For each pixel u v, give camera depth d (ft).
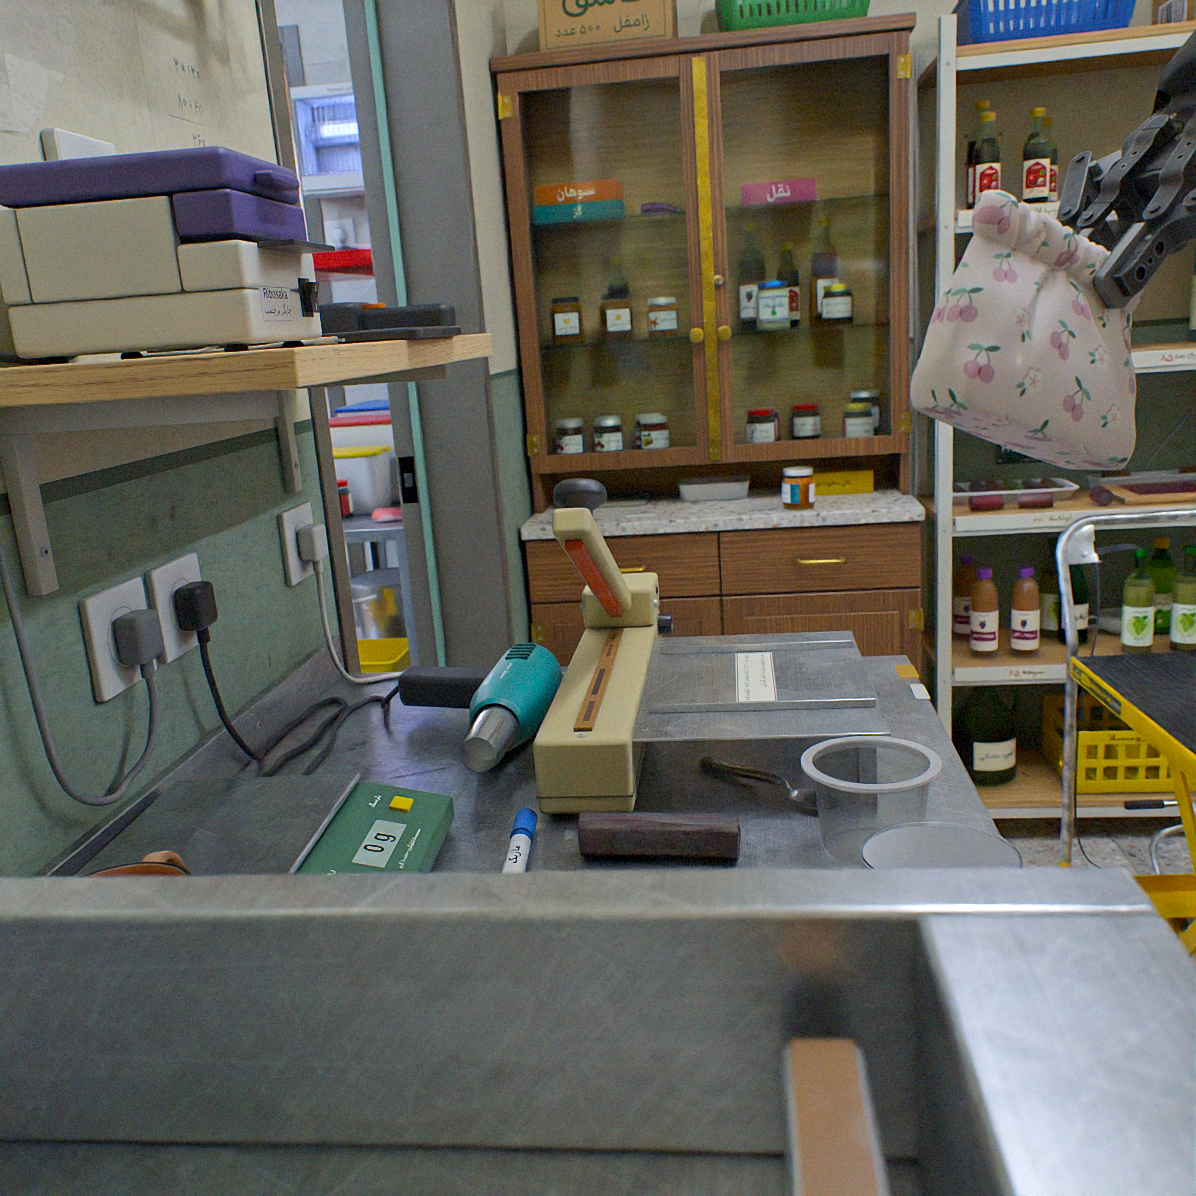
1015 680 8.523
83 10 2.971
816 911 0.943
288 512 4.095
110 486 2.992
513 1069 1.011
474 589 7.863
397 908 0.994
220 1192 1.012
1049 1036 0.761
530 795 3.227
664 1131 1.009
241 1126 1.061
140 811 2.990
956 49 7.521
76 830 2.781
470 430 7.587
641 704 3.274
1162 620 8.948
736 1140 1.003
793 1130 0.819
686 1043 0.984
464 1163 1.024
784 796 3.098
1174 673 6.394
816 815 2.968
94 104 3.001
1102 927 0.886
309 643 4.312
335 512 4.596
